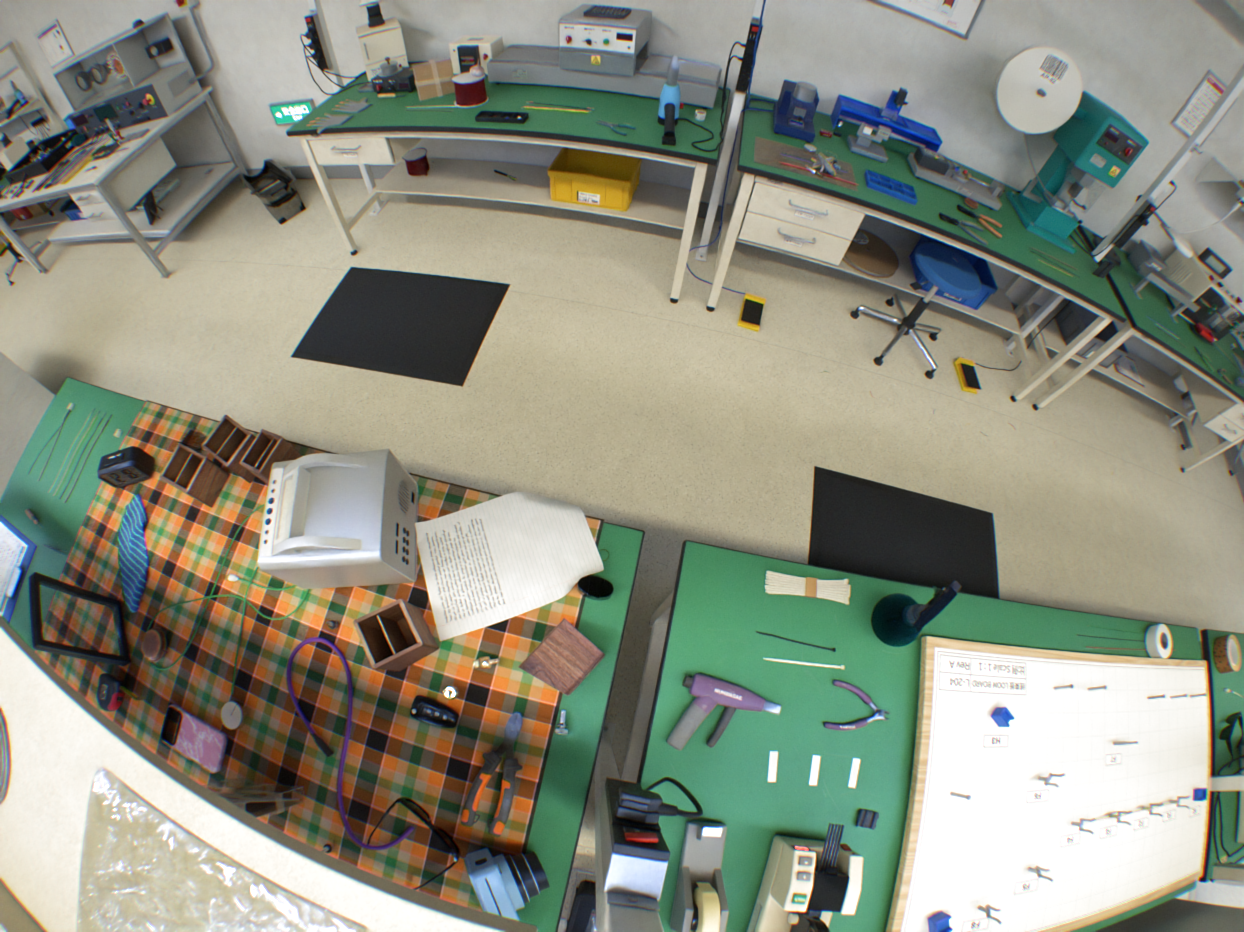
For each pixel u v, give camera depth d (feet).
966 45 4.092
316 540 1.846
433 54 5.653
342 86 5.238
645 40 4.853
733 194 7.027
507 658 2.304
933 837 1.892
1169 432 7.069
